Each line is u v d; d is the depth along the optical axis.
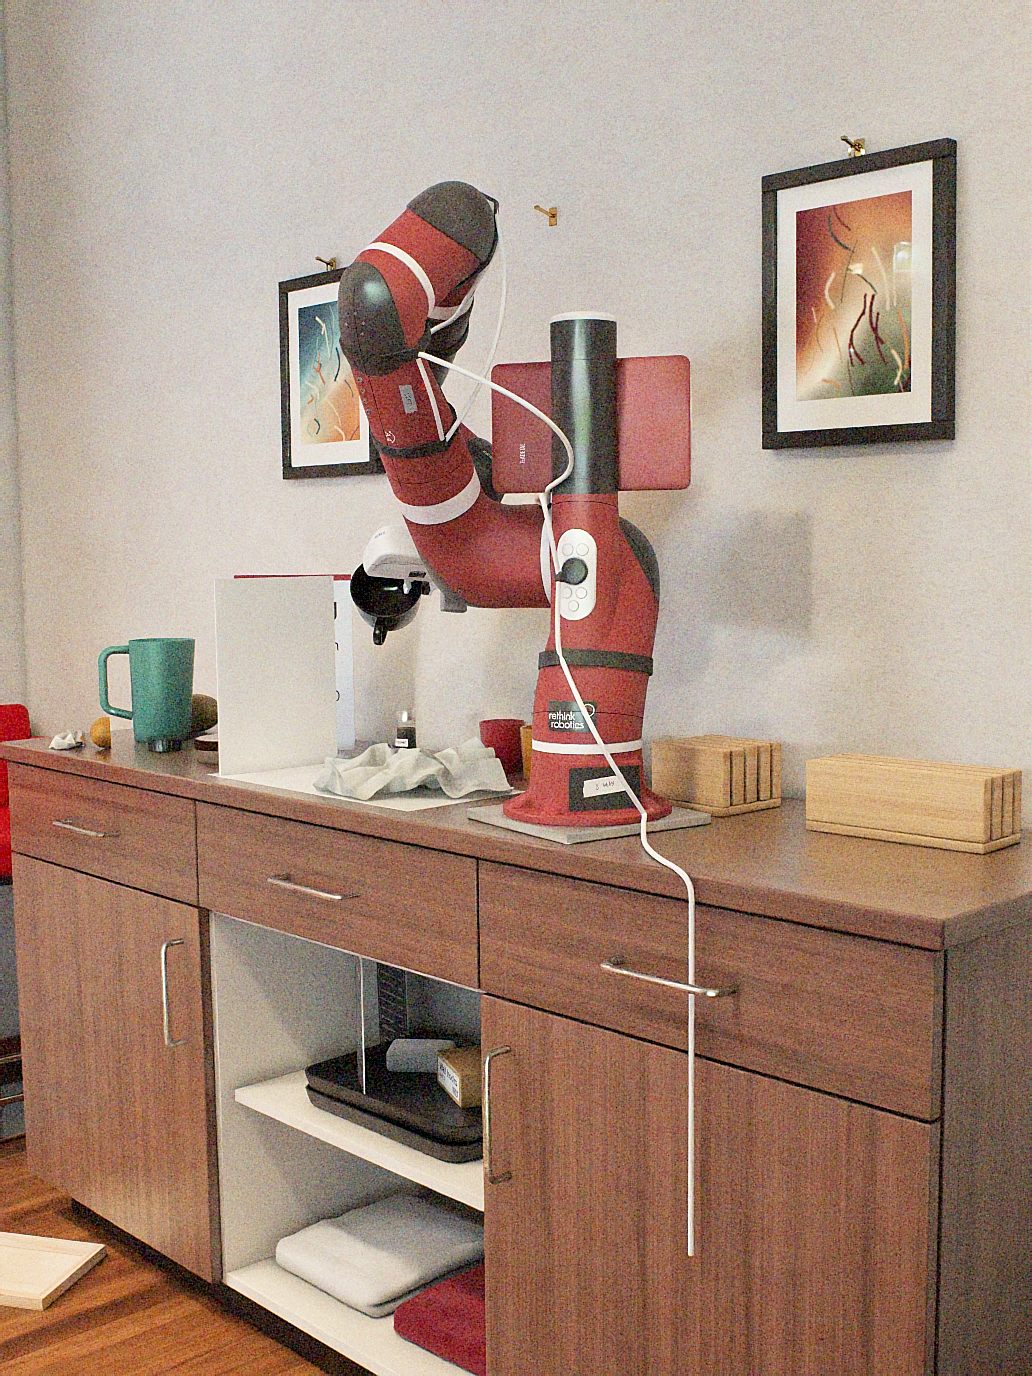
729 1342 1.655
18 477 3.679
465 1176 2.066
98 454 3.396
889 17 1.913
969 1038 1.491
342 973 2.552
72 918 2.663
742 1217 1.630
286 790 2.216
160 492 3.222
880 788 1.792
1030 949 1.565
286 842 2.181
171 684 2.756
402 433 1.837
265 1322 2.451
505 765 2.361
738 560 2.150
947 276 1.862
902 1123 1.477
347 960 2.558
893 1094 1.482
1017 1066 1.562
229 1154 2.418
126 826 2.503
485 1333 2.142
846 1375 1.546
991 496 1.865
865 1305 1.523
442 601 2.213
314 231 2.783
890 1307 1.502
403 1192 2.611
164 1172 2.502
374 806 2.074
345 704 2.633
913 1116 1.480
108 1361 2.368
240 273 2.958
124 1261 2.707
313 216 2.782
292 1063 2.492
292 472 2.845
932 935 1.429
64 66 3.389
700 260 2.158
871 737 2.015
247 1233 2.450
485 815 1.939
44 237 3.506
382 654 2.730
